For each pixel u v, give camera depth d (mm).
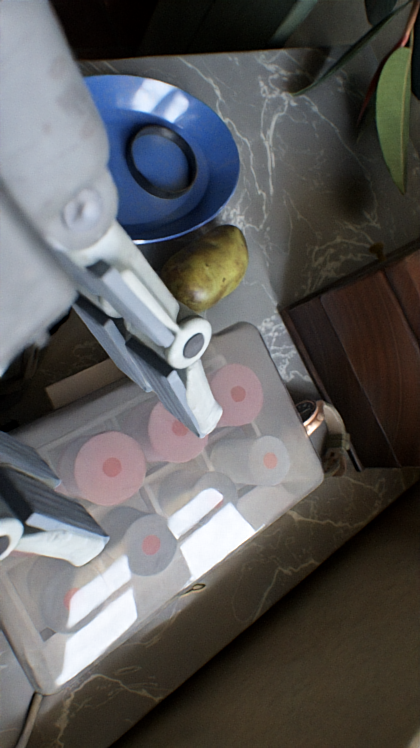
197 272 388
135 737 364
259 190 498
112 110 423
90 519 158
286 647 388
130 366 167
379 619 372
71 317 382
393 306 374
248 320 462
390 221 588
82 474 269
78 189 77
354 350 427
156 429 295
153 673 362
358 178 575
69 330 379
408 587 394
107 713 342
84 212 82
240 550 414
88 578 261
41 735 321
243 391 329
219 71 502
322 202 539
